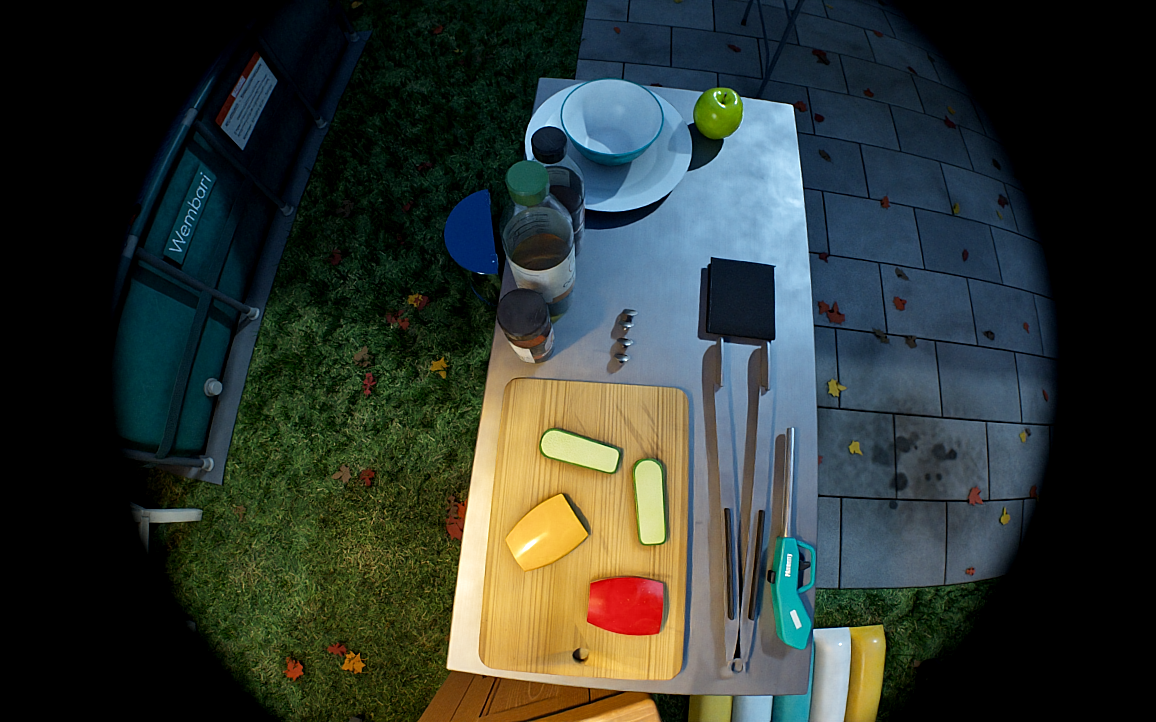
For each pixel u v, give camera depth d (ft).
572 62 5.998
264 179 4.940
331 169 5.441
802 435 1.750
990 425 4.612
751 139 2.141
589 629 1.513
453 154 5.553
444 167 5.360
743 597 1.553
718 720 3.491
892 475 4.478
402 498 4.430
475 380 4.762
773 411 1.776
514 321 1.435
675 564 1.574
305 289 5.049
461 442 4.585
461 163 5.513
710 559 1.626
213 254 4.291
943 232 5.298
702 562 1.623
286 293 5.037
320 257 5.162
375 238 5.175
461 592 1.591
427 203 5.353
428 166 5.481
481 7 6.363
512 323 1.433
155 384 3.667
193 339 4.020
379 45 6.157
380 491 4.445
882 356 4.838
